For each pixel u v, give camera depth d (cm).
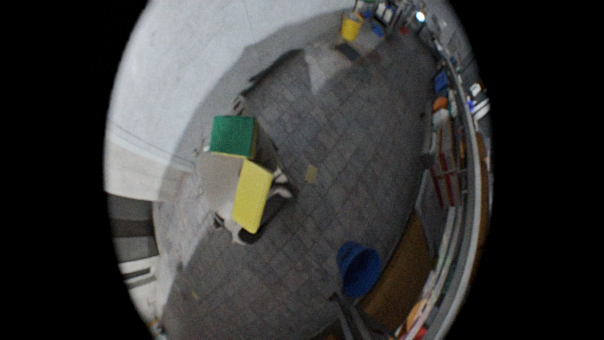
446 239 64.4
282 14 60.1
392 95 98.2
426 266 43.5
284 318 66.2
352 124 91.0
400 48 121.6
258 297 69.5
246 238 41.5
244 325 62.0
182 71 33.3
